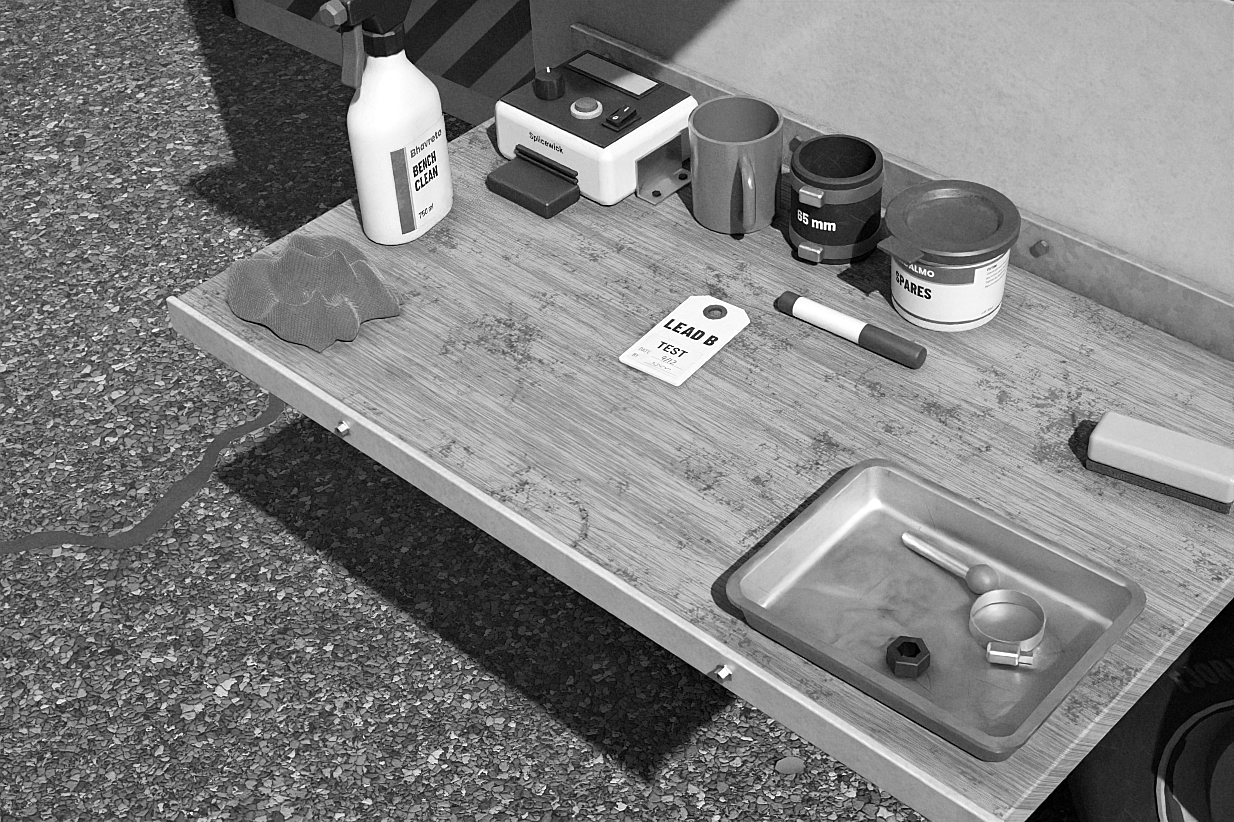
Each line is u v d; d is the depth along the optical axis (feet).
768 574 4.319
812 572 4.402
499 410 4.922
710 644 4.258
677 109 5.647
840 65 5.436
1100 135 4.912
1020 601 4.279
